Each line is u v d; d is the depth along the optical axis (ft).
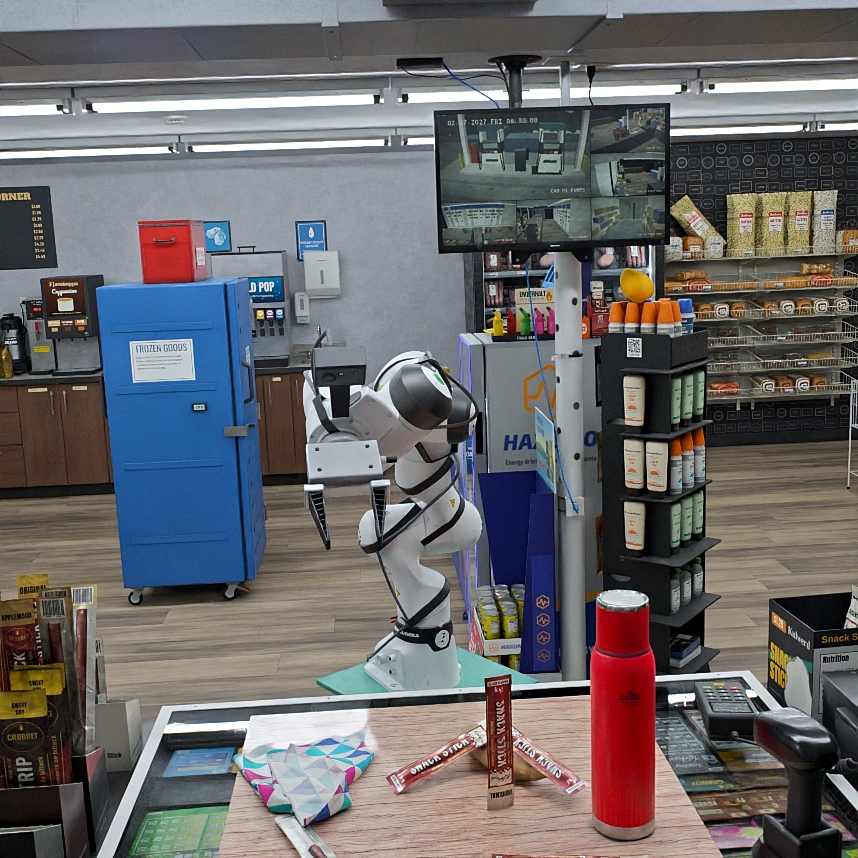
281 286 25.010
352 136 20.687
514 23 5.713
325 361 4.369
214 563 17.353
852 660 5.730
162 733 5.738
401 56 10.252
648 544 11.279
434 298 27.272
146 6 5.444
